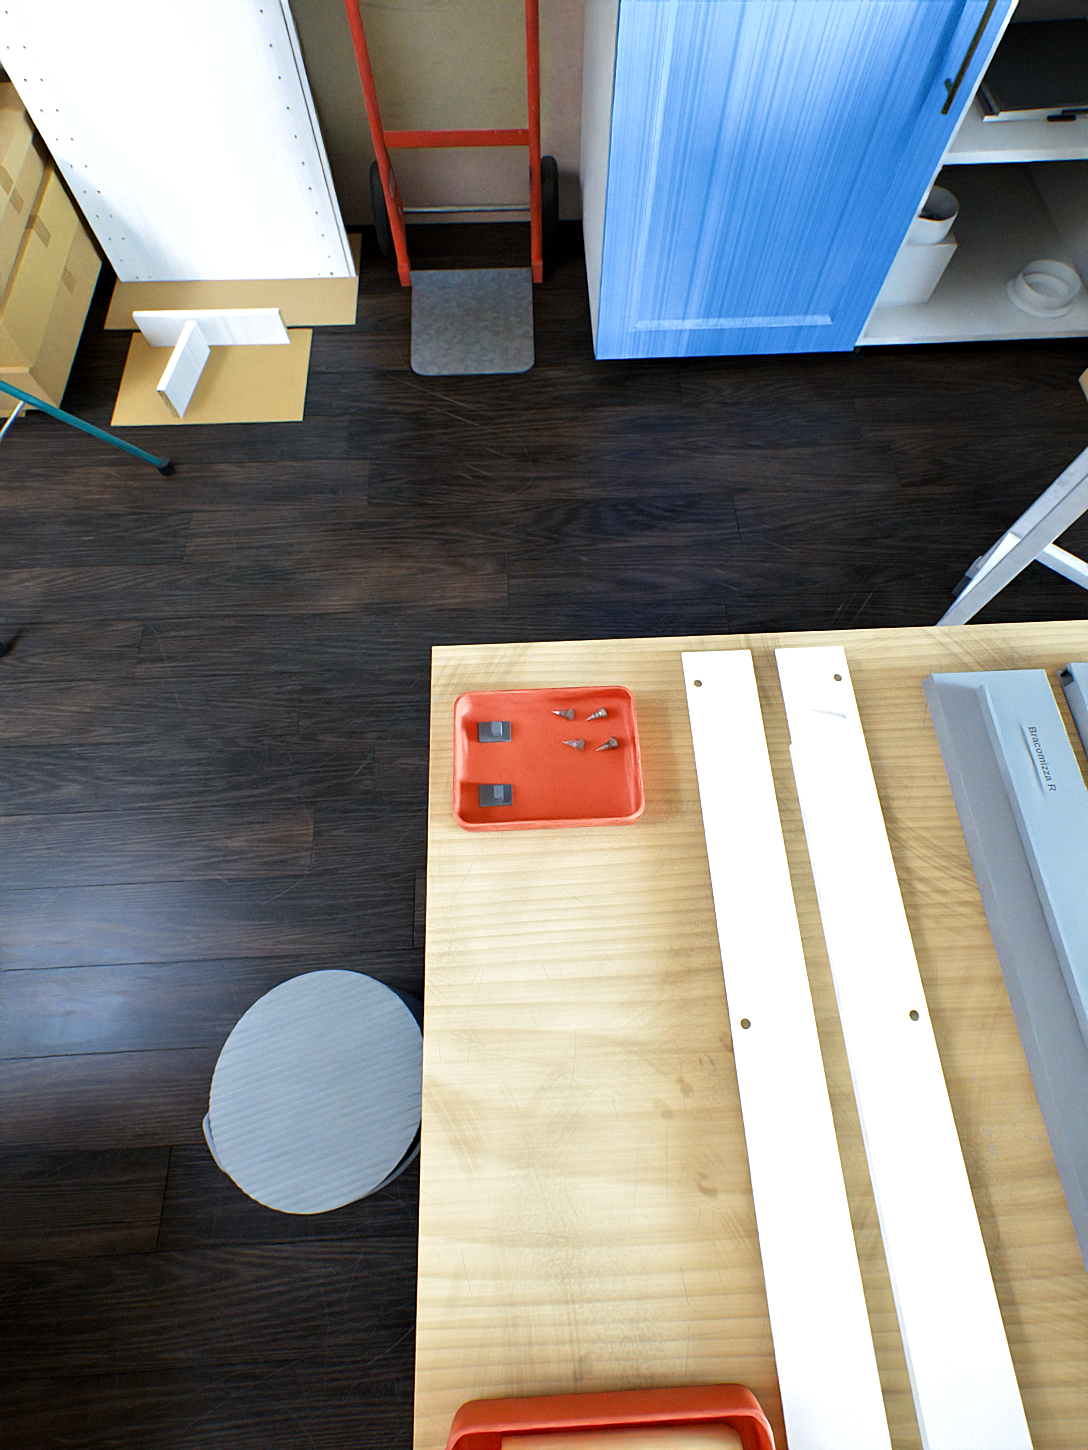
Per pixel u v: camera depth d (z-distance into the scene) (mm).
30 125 1546
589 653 541
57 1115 1106
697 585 1484
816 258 1434
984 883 467
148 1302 1018
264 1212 1059
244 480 1583
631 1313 387
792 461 1613
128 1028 1153
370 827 1282
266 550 1511
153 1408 974
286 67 1459
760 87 1164
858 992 440
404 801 1301
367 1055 891
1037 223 1780
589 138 1545
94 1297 1020
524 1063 433
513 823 468
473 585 1481
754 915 457
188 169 1608
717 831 478
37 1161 1083
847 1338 375
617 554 1513
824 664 527
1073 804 481
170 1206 1061
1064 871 464
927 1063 425
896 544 1527
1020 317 1653
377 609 1457
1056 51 1375
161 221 1698
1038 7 1464
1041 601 1474
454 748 488
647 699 527
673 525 1543
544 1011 444
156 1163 1082
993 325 1643
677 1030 440
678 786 501
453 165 1793
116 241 1733
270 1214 1058
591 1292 390
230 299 1797
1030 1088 430
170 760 1329
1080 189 1694
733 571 1498
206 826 1281
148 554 1505
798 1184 401
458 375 1709
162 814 1289
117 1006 1166
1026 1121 423
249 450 1616
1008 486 1588
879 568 1503
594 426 1650
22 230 1528
